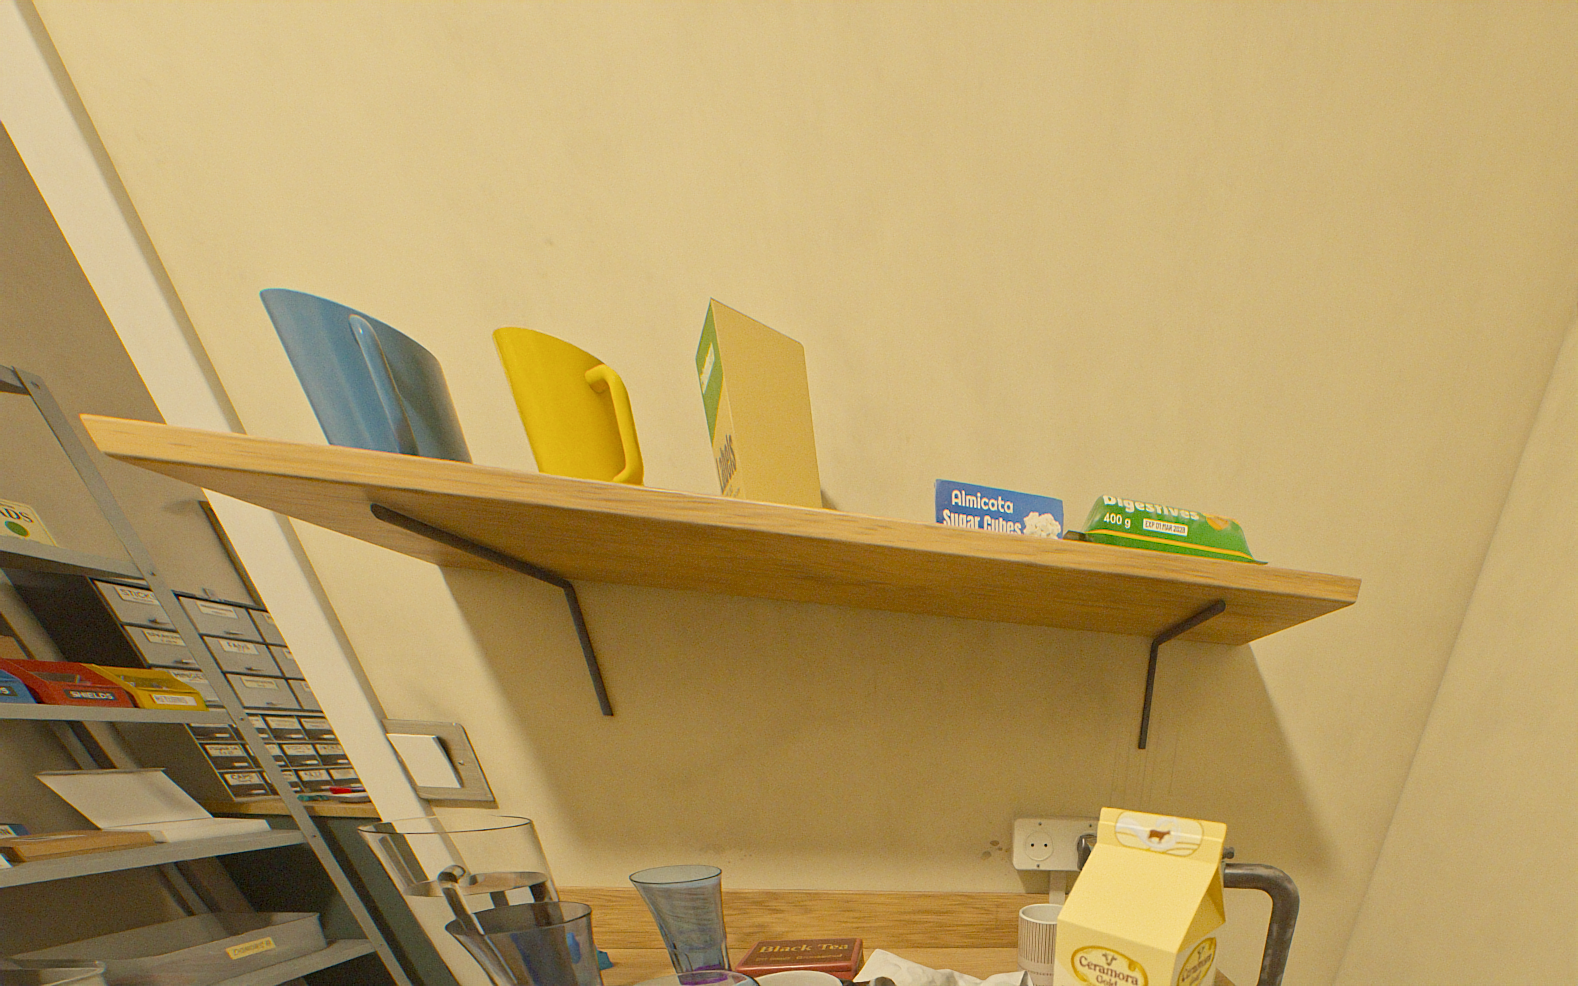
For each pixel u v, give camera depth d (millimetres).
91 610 1204
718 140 412
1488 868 636
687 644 558
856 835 677
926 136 426
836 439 501
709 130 409
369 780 563
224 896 1492
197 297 410
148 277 395
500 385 454
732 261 441
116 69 362
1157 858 254
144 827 1232
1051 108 428
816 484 430
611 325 448
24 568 1088
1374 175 472
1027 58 415
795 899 693
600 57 387
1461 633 666
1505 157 479
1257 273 490
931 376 491
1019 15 405
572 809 615
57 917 1221
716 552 413
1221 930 280
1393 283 507
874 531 376
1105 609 510
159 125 374
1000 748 653
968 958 729
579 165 408
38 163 367
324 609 498
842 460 509
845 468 512
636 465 388
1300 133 454
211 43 362
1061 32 412
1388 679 684
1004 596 486
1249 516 578
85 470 1042
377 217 405
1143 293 486
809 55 400
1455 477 590
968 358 489
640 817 630
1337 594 439
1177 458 546
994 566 406
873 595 510
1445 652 678
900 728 626
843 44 400
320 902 1556
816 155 422
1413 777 742
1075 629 605
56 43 354
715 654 566
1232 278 490
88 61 359
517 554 449
